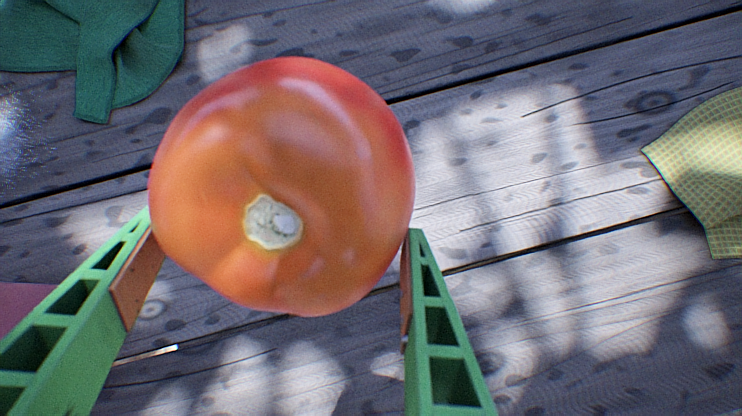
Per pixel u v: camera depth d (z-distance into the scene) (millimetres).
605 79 407
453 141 403
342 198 110
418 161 401
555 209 389
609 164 393
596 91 406
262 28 432
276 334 380
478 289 379
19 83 433
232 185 118
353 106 115
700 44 409
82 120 423
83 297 122
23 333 105
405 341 124
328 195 109
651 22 415
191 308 387
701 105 398
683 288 372
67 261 399
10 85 433
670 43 411
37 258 401
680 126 395
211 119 114
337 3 433
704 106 397
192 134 113
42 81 432
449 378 113
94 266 124
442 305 121
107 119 420
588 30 417
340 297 124
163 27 432
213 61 428
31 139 422
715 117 394
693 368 361
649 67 407
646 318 369
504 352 369
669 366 362
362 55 422
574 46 415
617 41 421
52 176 415
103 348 118
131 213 405
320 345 377
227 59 428
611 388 361
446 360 109
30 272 399
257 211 124
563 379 364
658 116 399
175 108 421
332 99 113
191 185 115
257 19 434
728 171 380
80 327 107
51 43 437
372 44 424
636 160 393
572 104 404
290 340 378
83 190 410
